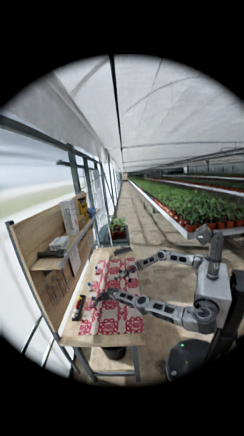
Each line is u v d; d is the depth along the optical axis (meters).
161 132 3.234
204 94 1.483
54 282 0.945
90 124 2.278
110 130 2.723
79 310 1.145
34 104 0.847
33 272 0.744
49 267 0.715
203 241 0.736
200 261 1.051
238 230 2.619
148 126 2.729
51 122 1.165
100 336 0.931
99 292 1.343
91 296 1.302
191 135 3.639
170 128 2.951
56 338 0.889
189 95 1.535
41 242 0.855
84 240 1.695
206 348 1.225
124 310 1.128
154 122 2.513
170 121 2.498
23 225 0.709
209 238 0.718
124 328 0.976
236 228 2.603
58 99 1.254
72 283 1.233
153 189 7.540
